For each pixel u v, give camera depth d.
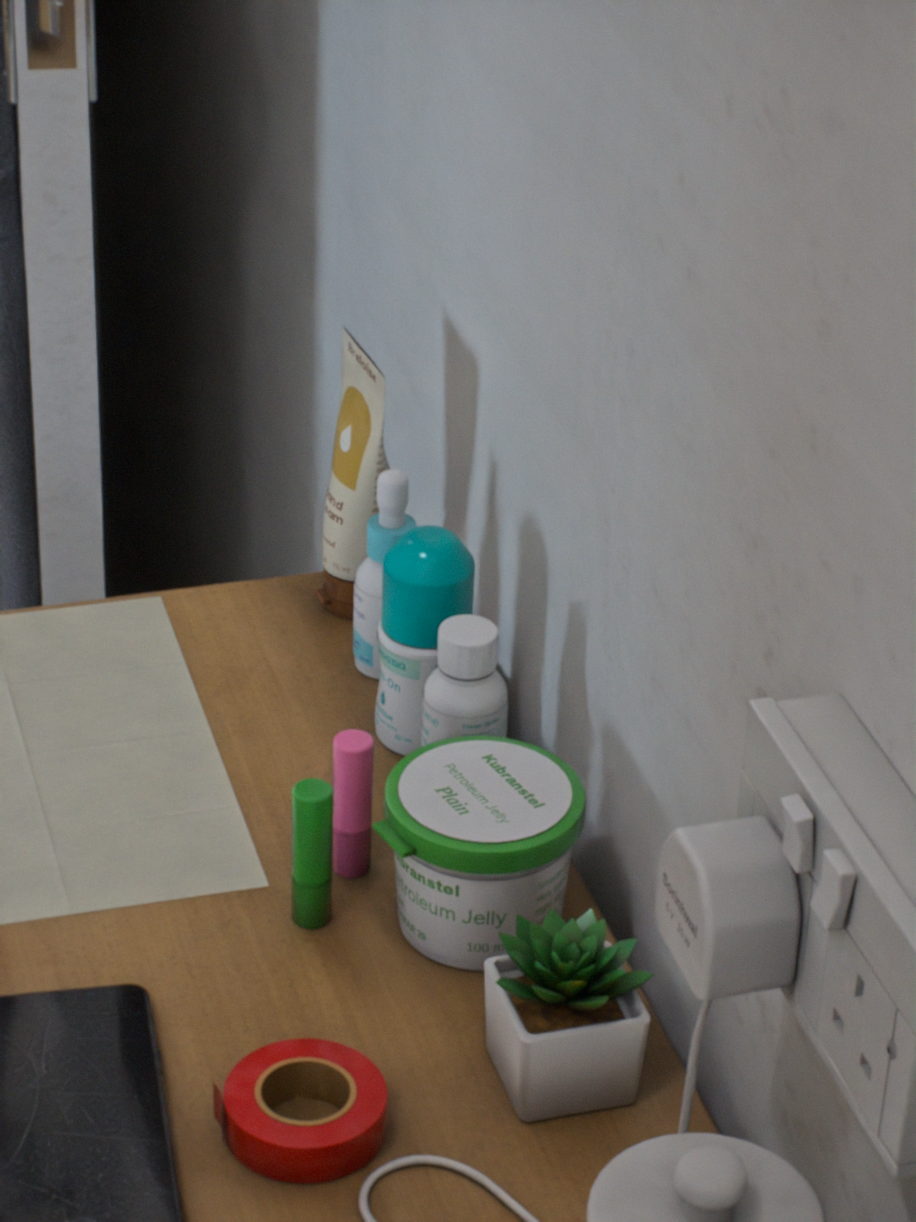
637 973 1.122
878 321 0.932
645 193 1.126
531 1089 1.117
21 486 1.881
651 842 1.218
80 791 1.302
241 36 1.785
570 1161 1.112
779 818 0.977
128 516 2.437
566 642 1.297
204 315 2.010
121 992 1.172
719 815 1.133
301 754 1.332
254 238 1.822
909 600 0.936
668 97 1.089
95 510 1.652
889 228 0.915
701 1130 1.129
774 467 1.033
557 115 1.217
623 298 1.166
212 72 1.882
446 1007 1.185
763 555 1.054
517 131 1.273
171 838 1.274
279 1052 1.130
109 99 2.271
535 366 1.290
